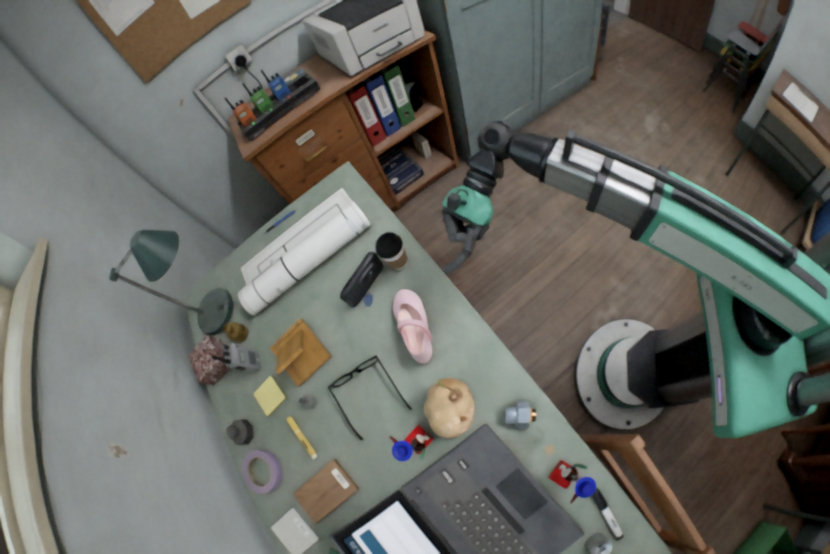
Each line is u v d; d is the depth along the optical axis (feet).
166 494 1.526
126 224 2.985
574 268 4.789
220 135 4.339
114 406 1.620
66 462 0.963
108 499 1.076
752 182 4.353
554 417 1.921
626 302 4.335
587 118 5.993
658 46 6.597
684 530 1.145
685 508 2.732
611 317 4.314
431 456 2.009
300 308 2.770
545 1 3.924
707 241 1.123
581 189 1.557
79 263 1.977
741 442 2.803
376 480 2.009
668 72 6.085
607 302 4.423
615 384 3.530
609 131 5.722
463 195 1.869
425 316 2.405
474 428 2.028
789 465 2.029
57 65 1.986
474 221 1.853
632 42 6.855
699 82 5.727
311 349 2.516
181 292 3.429
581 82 6.105
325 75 3.856
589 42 5.262
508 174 5.844
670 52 6.402
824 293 0.755
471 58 4.210
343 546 1.254
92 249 2.230
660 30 6.828
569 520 1.543
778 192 4.055
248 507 2.130
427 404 1.936
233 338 2.659
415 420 2.146
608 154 1.333
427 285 2.572
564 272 4.806
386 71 4.265
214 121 4.122
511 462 1.825
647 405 3.510
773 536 1.487
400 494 1.847
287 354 2.292
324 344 2.568
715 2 4.878
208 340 2.624
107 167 3.032
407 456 1.587
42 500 0.608
